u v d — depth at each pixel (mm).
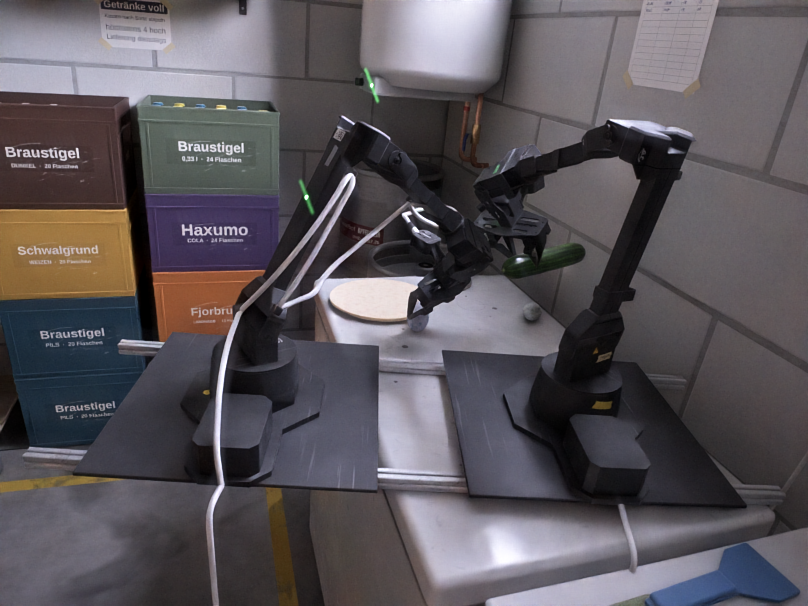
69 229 1681
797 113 857
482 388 957
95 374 1900
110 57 1807
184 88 1907
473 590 648
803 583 668
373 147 764
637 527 732
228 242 1834
